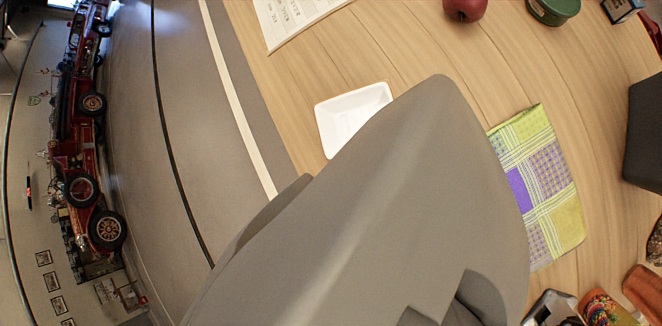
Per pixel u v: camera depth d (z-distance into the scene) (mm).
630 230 125
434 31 253
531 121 199
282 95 378
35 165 3264
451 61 252
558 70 178
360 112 297
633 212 123
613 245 146
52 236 3351
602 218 161
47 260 2883
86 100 3711
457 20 224
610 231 151
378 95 275
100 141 4870
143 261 3644
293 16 343
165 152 2255
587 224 176
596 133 160
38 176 3330
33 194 3020
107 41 5083
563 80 177
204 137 1816
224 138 1684
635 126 104
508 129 220
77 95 3532
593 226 170
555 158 190
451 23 240
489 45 222
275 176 1485
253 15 389
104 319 3819
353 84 319
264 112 1465
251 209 1634
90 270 4219
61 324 2367
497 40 215
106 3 4324
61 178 3288
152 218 2787
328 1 310
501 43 213
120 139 3457
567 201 186
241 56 1516
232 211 1745
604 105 144
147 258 3393
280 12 354
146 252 3344
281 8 352
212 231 1940
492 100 235
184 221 2207
